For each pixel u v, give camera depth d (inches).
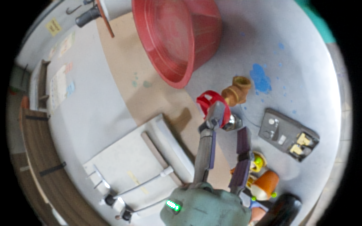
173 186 15.22
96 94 14.68
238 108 8.52
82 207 8.81
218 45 5.99
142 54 17.02
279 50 2.73
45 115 10.04
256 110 6.61
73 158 12.20
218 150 18.02
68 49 12.91
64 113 12.55
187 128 17.29
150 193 14.31
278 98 4.32
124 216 10.53
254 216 10.56
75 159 12.31
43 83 9.46
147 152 15.09
